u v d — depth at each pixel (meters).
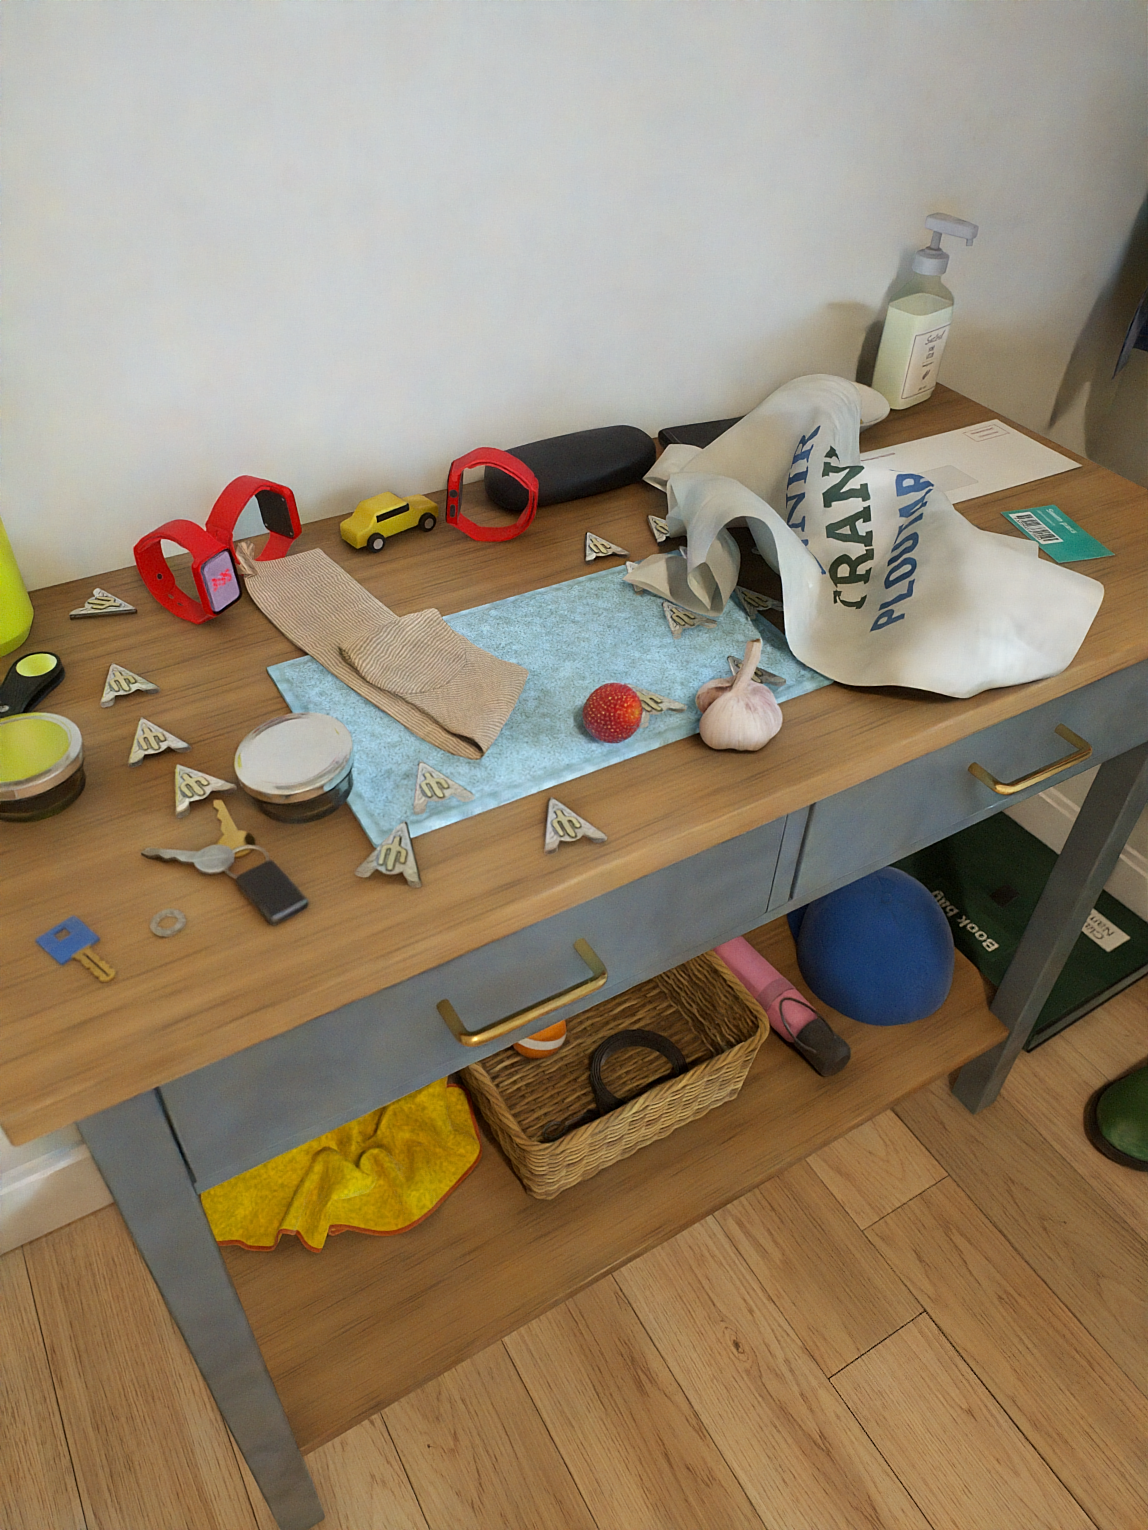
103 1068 0.533
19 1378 1.165
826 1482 1.116
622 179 0.897
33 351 0.750
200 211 0.752
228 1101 0.623
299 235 0.794
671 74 0.866
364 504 0.882
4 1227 1.236
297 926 0.601
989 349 1.246
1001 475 1.017
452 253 0.860
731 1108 1.223
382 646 0.763
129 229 0.736
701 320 1.019
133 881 0.621
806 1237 1.303
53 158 0.692
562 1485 1.107
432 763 0.696
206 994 0.566
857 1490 1.112
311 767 0.641
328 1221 1.087
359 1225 1.100
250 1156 0.669
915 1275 1.274
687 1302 1.244
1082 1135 1.412
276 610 0.818
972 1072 1.399
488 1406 1.159
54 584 0.851
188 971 0.577
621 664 0.779
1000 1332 1.229
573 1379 1.180
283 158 0.759
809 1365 1.198
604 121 0.861
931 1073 1.264
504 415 0.970
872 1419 1.161
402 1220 1.110
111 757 0.697
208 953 0.586
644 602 0.838
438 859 0.641
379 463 0.934
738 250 0.995
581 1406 1.161
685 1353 1.203
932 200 1.076
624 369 1.007
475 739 0.691
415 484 0.964
